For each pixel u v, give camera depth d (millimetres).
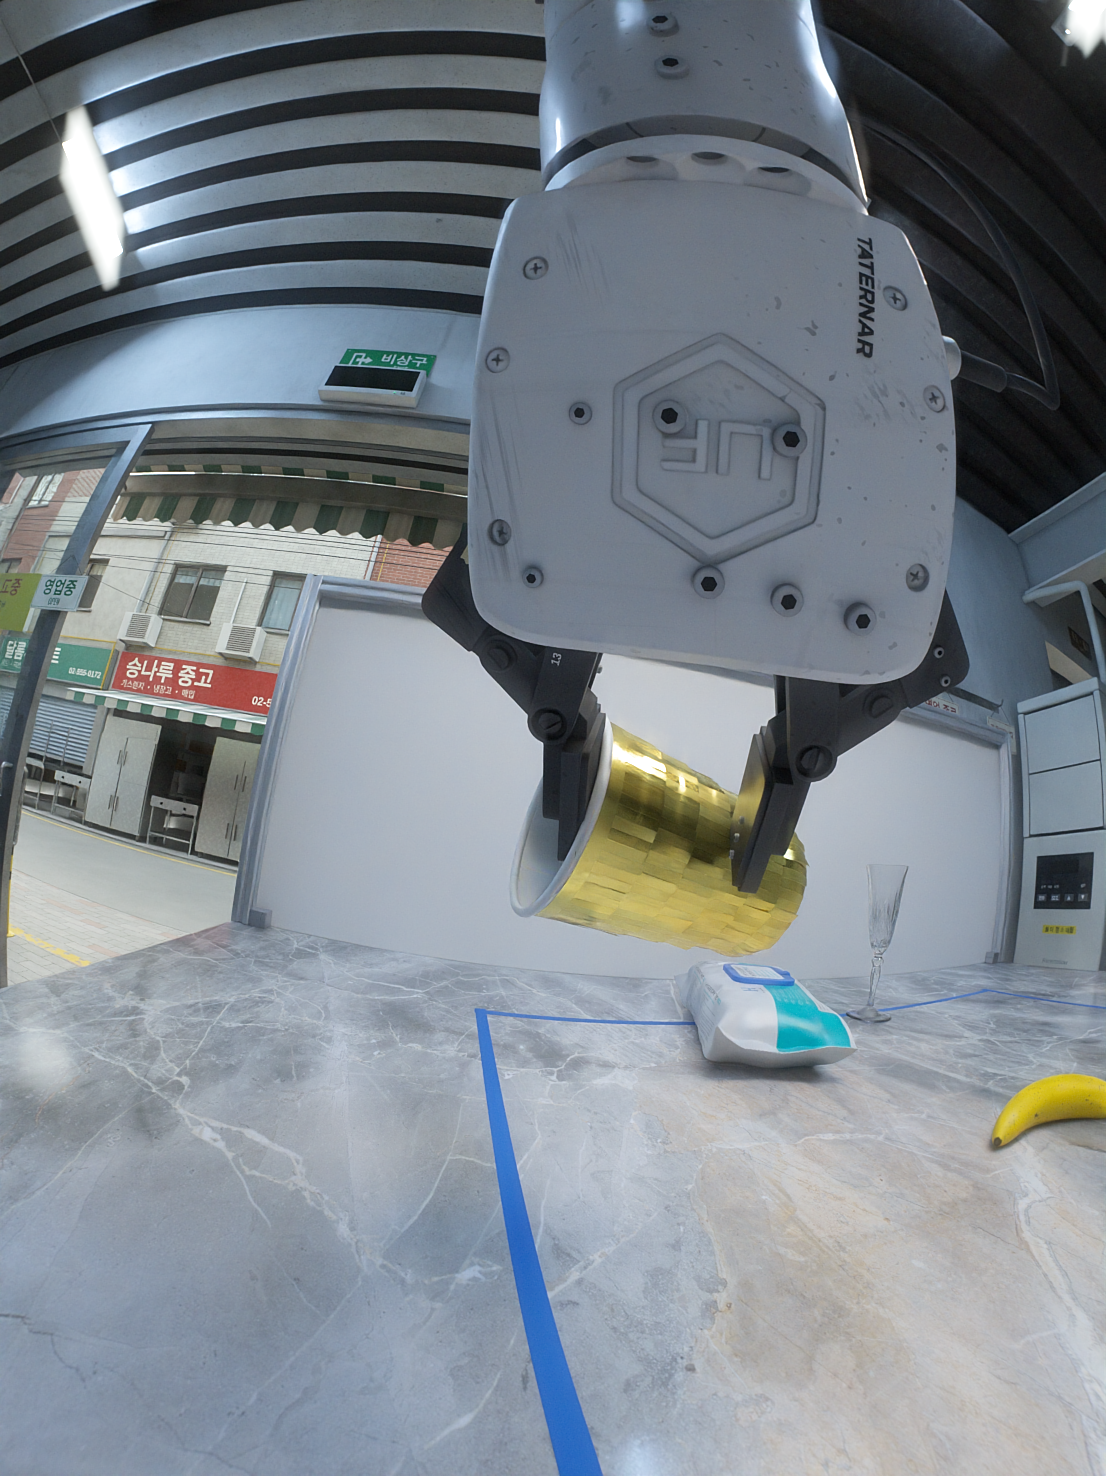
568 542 91
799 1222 166
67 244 651
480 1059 390
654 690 864
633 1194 211
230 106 403
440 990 576
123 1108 181
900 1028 480
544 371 77
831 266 50
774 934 160
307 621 786
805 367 62
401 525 2216
